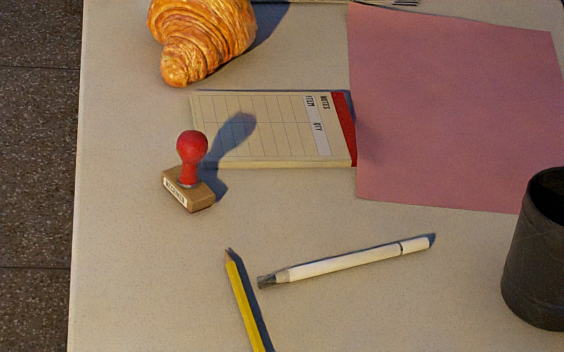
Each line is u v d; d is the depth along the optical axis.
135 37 1.320
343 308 1.059
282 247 1.106
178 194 1.127
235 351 1.008
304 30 1.371
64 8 3.087
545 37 1.421
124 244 1.084
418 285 1.092
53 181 2.603
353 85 1.304
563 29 1.440
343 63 1.333
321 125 1.233
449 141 1.252
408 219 1.156
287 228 1.126
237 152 1.185
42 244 2.460
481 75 1.347
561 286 1.041
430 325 1.057
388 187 1.185
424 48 1.372
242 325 1.030
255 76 1.295
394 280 1.093
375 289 1.081
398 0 1.434
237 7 1.280
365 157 1.203
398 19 1.407
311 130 1.225
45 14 3.057
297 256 1.100
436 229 1.150
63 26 3.028
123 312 1.024
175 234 1.102
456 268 1.114
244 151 1.187
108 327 1.010
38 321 2.309
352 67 1.328
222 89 1.271
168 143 1.195
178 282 1.058
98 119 1.209
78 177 1.143
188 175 1.122
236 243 1.103
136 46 1.308
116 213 1.113
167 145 1.193
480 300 1.087
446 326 1.059
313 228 1.130
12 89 2.818
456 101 1.305
